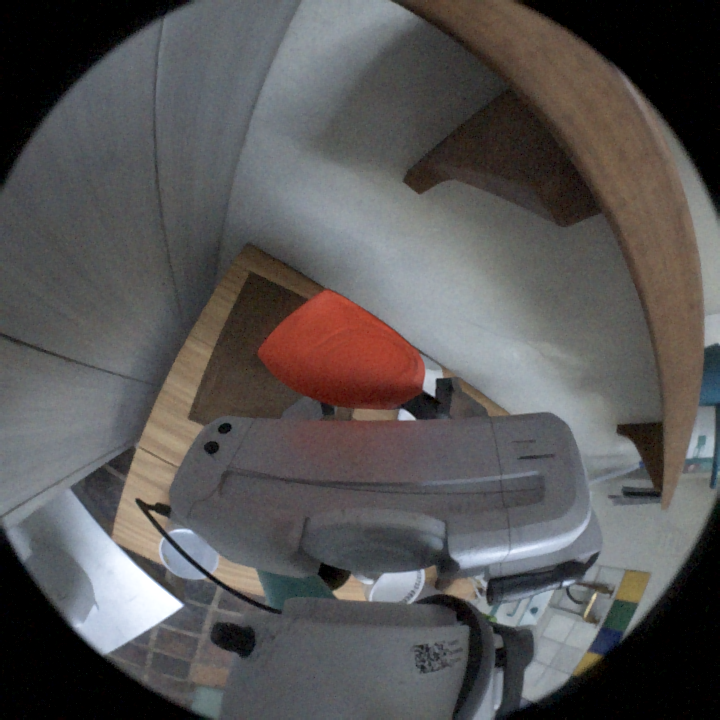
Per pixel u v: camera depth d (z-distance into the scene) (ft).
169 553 0.944
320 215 1.145
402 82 0.520
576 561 0.242
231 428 0.486
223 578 1.156
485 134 0.400
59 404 0.501
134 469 1.069
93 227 0.383
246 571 1.224
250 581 1.219
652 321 0.164
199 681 2.389
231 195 1.176
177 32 0.181
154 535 1.043
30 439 0.366
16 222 0.167
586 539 0.261
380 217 1.044
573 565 0.235
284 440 0.455
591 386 1.418
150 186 0.507
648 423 1.392
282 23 0.363
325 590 0.768
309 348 0.472
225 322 1.389
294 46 0.464
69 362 0.507
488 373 1.867
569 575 0.225
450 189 0.805
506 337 1.414
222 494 0.377
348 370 0.560
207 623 2.973
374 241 1.184
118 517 0.969
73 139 0.187
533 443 0.381
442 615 0.203
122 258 0.580
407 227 1.040
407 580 1.486
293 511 0.343
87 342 0.578
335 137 0.763
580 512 0.266
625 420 1.549
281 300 1.543
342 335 0.468
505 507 0.314
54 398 0.467
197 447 0.434
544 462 0.349
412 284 1.357
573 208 0.225
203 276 1.652
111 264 0.538
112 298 0.632
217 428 0.485
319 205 1.091
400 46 0.415
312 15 0.359
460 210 0.866
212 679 2.536
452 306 1.384
